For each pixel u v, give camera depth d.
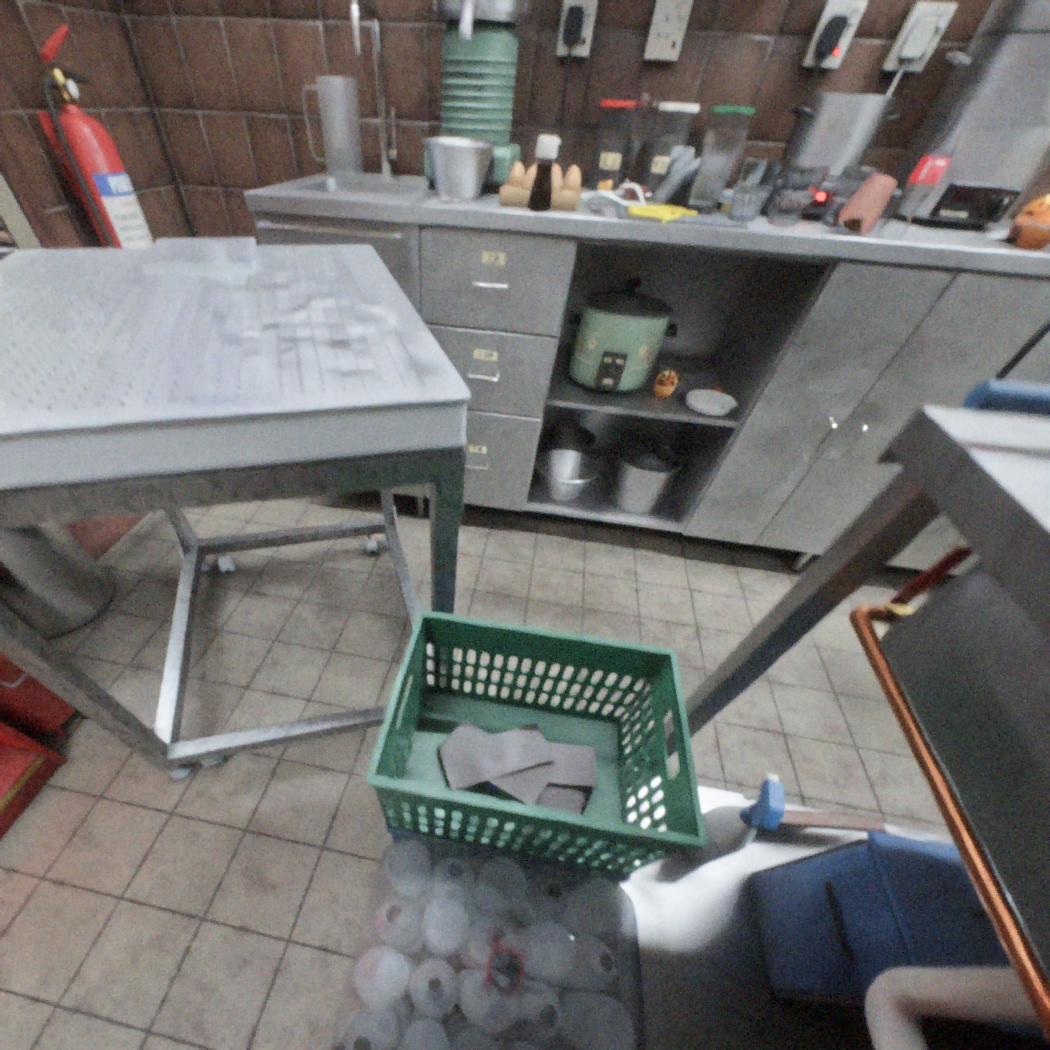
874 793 1.073
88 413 0.433
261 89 1.237
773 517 1.405
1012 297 0.914
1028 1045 0.489
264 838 0.969
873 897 0.533
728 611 1.443
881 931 0.515
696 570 1.565
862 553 0.377
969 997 0.290
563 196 0.963
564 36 1.040
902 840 0.546
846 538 0.390
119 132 1.239
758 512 1.399
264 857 0.945
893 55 0.983
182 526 1.324
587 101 1.142
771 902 0.699
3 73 0.976
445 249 1.039
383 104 1.159
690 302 1.415
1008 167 0.913
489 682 0.691
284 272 0.781
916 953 0.474
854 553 0.379
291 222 1.055
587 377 1.290
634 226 0.933
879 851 0.538
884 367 1.048
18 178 1.029
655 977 0.675
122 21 1.188
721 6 0.997
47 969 0.817
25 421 0.419
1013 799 0.248
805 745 1.148
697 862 0.771
